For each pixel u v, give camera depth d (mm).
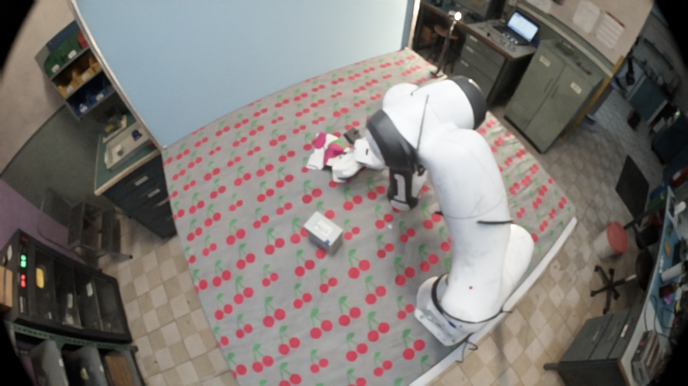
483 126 1108
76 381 746
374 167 793
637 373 509
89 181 1427
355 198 920
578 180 2064
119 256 1664
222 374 1320
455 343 669
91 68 832
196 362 1340
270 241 840
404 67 1313
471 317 380
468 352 1400
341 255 821
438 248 830
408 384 622
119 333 1220
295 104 1155
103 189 1026
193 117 1032
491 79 2038
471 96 366
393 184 682
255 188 938
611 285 1389
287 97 1181
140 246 1722
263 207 901
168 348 1362
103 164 1087
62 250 1316
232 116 1127
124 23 540
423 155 379
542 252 808
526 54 1754
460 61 2244
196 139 1063
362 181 954
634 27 877
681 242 752
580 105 1520
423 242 841
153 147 1128
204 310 718
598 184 2047
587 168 2149
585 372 881
